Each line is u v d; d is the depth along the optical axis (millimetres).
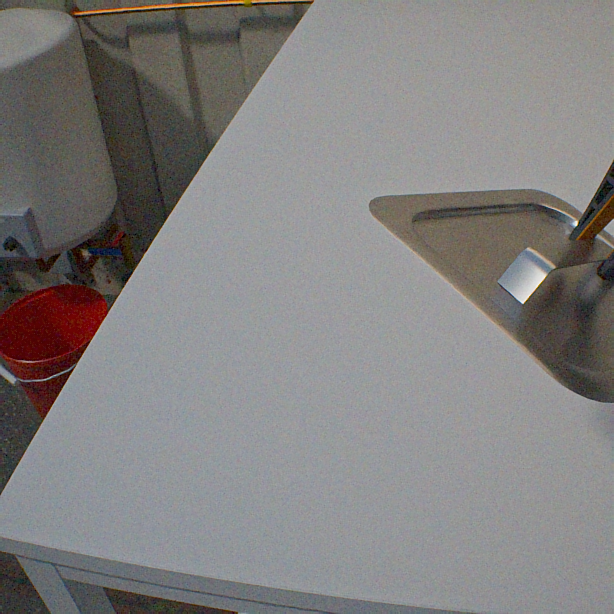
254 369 739
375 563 571
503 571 554
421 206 427
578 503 591
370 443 659
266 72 1263
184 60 1868
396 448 652
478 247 423
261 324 786
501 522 586
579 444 635
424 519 596
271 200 959
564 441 639
